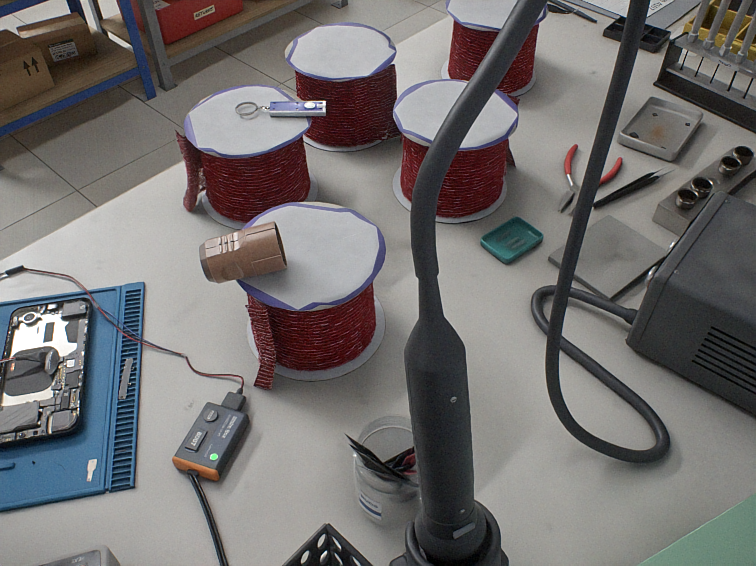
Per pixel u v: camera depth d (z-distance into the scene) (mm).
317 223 641
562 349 664
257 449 597
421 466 367
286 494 569
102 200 2014
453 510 379
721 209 651
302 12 2811
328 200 821
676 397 632
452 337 321
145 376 649
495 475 580
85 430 608
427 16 2785
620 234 768
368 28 893
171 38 2385
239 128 744
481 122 751
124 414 619
